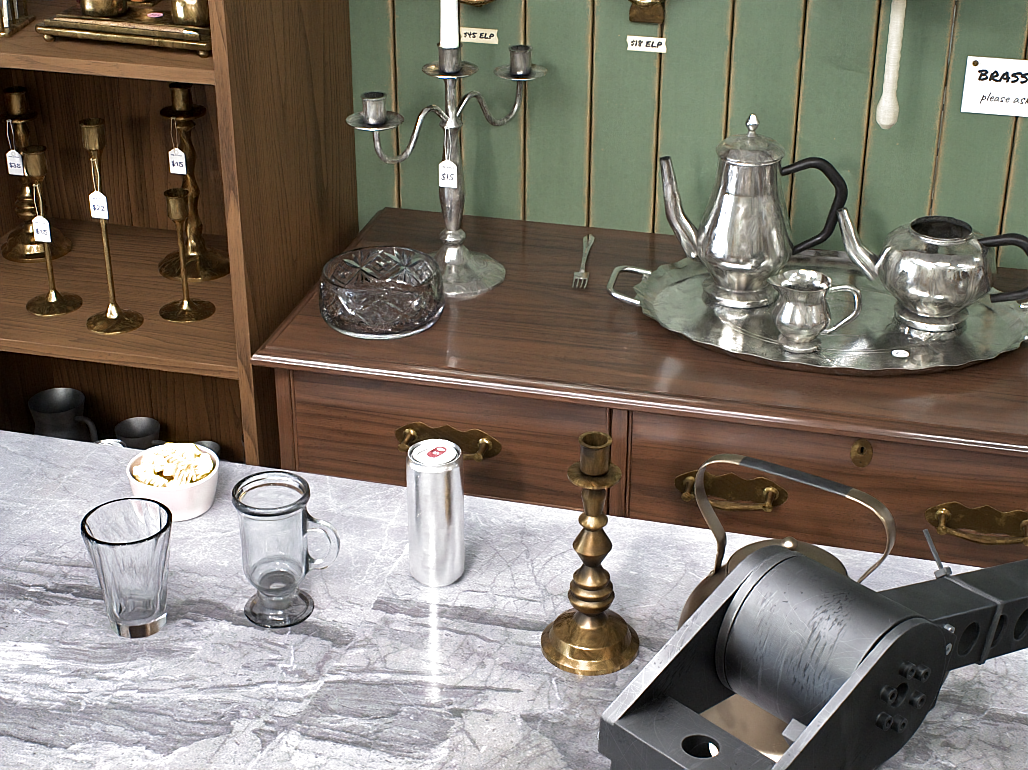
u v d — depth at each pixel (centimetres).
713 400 190.2
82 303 226.0
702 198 227.9
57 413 250.3
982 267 199.2
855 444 188.8
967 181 218.1
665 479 196.9
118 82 240.0
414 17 226.5
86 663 166.7
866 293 213.7
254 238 204.8
